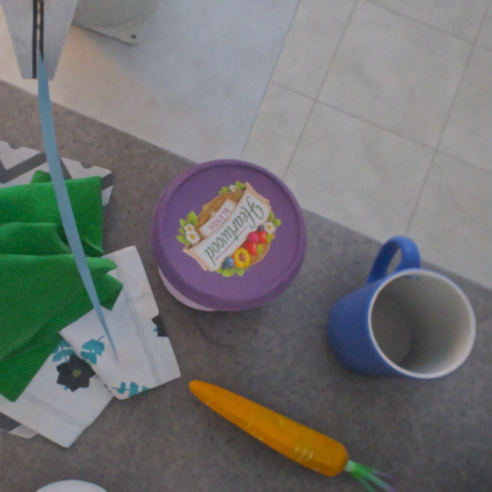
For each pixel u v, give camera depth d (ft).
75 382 1.683
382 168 5.039
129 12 2.069
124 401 1.694
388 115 5.137
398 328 1.739
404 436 1.698
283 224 1.432
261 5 2.177
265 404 1.704
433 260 4.893
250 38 2.149
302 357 1.734
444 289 1.504
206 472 1.663
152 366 1.694
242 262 1.410
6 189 1.733
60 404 1.676
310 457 1.588
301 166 5.021
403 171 5.039
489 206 5.000
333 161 5.038
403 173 5.036
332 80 5.186
